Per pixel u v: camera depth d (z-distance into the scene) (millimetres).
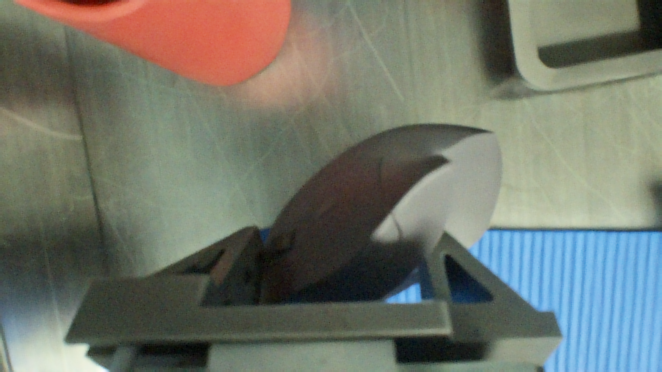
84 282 172
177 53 119
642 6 158
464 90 170
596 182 170
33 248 148
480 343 103
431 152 141
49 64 166
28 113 153
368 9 169
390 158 127
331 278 111
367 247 104
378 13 169
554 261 170
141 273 189
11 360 133
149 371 89
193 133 180
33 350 142
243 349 84
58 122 168
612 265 169
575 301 171
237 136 179
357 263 107
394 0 168
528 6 144
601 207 171
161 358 94
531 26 145
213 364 83
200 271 119
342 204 117
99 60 180
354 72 172
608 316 171
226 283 107
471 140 153
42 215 154
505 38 167
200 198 183
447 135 152
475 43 168
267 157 179
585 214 172
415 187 98
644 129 166
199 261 119
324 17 171
